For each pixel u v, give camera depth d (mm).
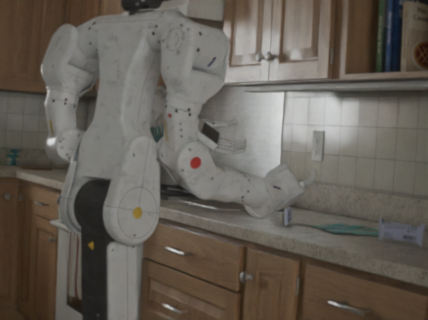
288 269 2343
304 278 2309
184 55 1965
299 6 2862
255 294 2492
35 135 5441
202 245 2796
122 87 2118
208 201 3182
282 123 3511
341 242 2251
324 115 3257
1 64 4996
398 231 2287
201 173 2052
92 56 2305
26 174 4561
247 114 3763
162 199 3427
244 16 3189
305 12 2829
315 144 3293
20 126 5392
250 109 3742
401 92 2861
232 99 3886
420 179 2758
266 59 2975
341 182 3143
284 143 3497
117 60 2147
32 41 5077
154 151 2120
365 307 2035
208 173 2062
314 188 3272
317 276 2220
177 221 2899
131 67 2111
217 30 2055
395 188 2869
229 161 3886
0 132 5333
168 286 3027
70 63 2302
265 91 3198
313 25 2787
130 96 2123
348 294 2098
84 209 2127
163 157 2088
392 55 2540
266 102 3627
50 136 2336
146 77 2149
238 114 3832
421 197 2749
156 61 2148
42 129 5460
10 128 5362
